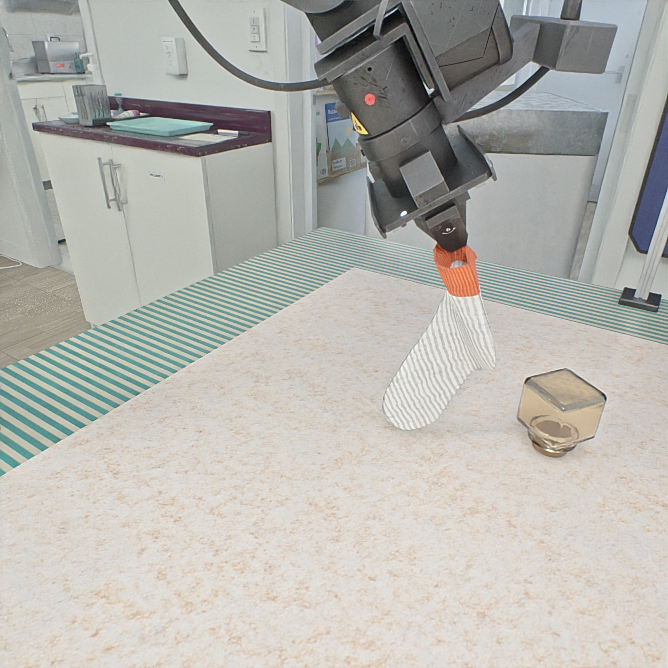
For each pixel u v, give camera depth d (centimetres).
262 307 86.7
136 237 185.7
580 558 44.5
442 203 36.4
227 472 52.9
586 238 364.5
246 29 166.7
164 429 58.6
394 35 33.9
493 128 157.0
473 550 45.1
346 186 246.1
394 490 51.1
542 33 33.8
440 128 38.0
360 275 98.4
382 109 35.8
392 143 36.8
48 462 53.8
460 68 34.7
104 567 43.2
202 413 61.3
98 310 220.9
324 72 35.3
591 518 48.3
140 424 59.4
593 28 30.2
